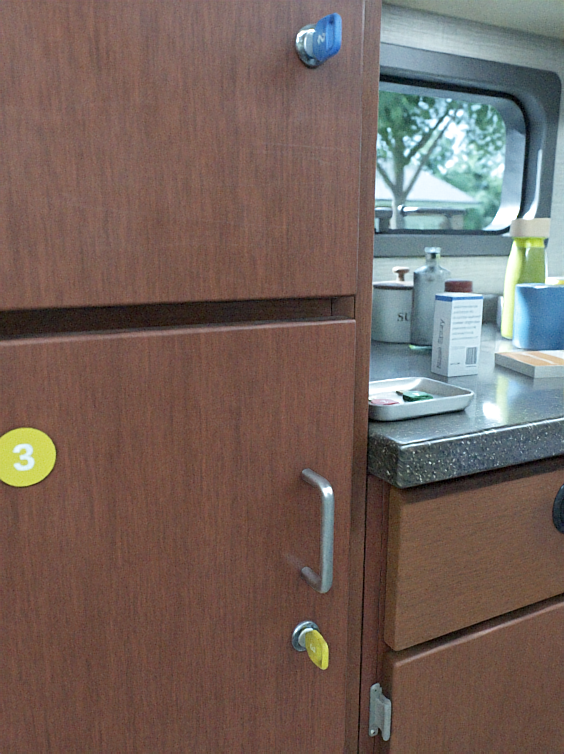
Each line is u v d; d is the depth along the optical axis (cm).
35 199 37.9
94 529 43.4
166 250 42.1
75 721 45.4
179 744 49.8
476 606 62.7
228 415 46.4
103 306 41.0
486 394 68.5
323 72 44.8
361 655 59.8
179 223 42.1
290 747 55.1
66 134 38.0
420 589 58.7
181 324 45.7
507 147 137.8
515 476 61.8
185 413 44.8
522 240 102.8
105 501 43.4
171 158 41.1
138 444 43.7
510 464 57.8
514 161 136.4
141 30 38.8
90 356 41.1
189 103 41.0
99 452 42.5
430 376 77.7
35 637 42.9
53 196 38.3
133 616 45.9
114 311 43.3
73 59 37.4
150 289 42.1
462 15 114.9
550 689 71.0
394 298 101.9
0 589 41.2
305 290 47.4
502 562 63.3
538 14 114.4
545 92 128.5
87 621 44.4
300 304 49.8
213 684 50.2
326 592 53.7
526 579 65.5
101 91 38.5
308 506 51.2
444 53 116.0
